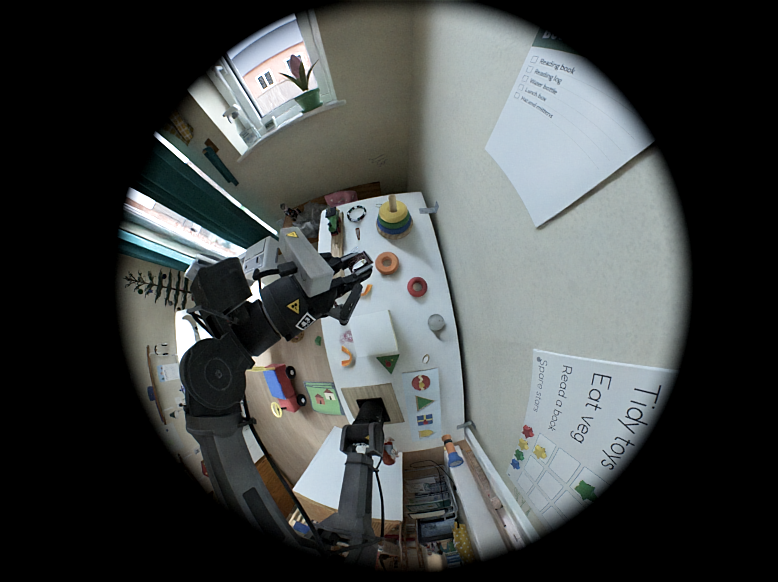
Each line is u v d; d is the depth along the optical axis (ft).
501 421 0.535
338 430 2.390
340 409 2.558
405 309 1.268
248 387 2.472
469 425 1.053
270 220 2.398
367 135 1.402
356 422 0.742
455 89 0.280
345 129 1.186
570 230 0.216
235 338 0.213
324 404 2.600
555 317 0.322
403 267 1.341
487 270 0.790
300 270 0.349
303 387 2.776
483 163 0.515
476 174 0.615
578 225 0.179
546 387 0.285
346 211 1.473
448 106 0.451
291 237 0.380
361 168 2.064
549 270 0.344
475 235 0.844
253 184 1.260
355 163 1.915
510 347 0.605
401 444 0.947
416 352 1.193
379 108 0.952
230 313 0.233
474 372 1.064
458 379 1.133
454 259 1.281
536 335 0.420
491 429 0.617
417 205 1.486
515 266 0.541
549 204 0.262
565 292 0.275
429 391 1.084
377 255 1.364
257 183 1.305
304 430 2.353
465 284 1.139
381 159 1.956
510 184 0.415
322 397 2.679
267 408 2.376
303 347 3.033
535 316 0.434
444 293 1.296
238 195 1.202
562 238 0.257
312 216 2.148
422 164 1.445
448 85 0.285
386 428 1.007
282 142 0.910
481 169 0.554
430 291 1.299
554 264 0.316
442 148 0.842
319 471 0.779
